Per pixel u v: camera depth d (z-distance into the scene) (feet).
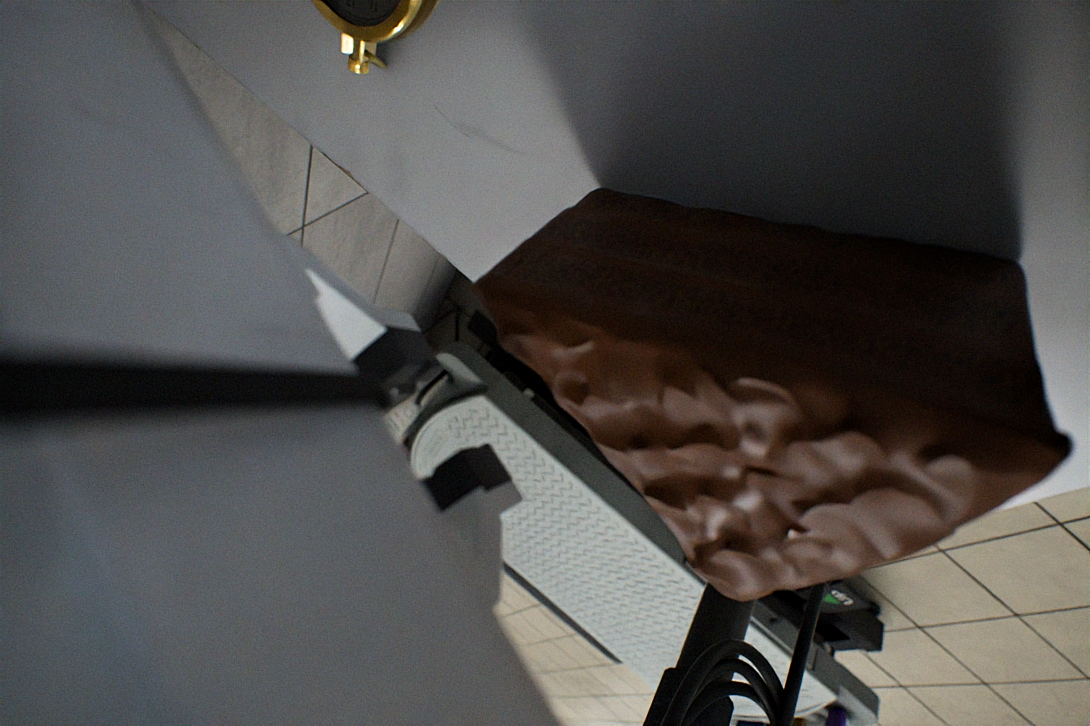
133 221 0.172
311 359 0.207
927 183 0.383
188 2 0.650
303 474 0.168
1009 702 4.069
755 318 0.339
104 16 0.231
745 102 0.412
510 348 0.389
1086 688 3.612
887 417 0.279
